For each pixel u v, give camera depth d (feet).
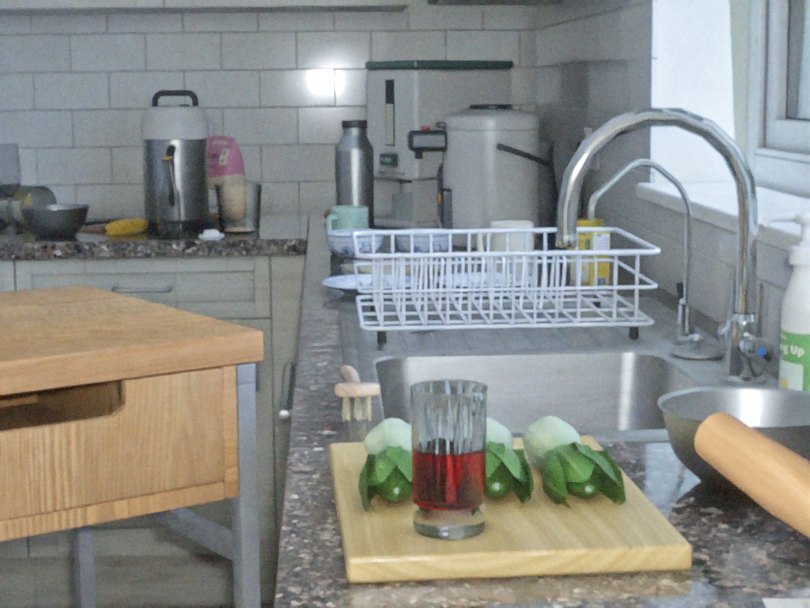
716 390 4.470
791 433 3.977
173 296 11.240
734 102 8.462
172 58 12.835
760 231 6.069
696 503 4.052
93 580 6.899
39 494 5.008
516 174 10.185
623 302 7.311
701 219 7.023
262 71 12.892
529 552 3.451
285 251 11.113
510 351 6.326
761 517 3.914
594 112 10.225
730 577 3.443
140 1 11.746
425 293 6.571
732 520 3.891
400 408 6.283
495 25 12.938
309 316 7.380
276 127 12.969
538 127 10.333
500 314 7.468
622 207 9.322
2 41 12.738
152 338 5.310
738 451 2.157
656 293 8.061
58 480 5.043
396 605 3.284
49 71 12.796
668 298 7.872
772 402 4.442
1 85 12.792
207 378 5.336
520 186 10.214
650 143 8.489
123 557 11.682
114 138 12.910
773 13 8.082
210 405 5.356
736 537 3.745
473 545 3.495
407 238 9.386
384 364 6.225
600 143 5.434
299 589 3.394
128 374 5.163
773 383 5.588
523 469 3.846
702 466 4.102
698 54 8.411
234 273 11.239
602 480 3.974
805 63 8.068
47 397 6.579
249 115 12.942
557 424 4.149
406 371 6.279
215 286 11.246
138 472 5.217
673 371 6.006
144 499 5.249
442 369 6.289
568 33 11.240
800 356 4.808
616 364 6.325
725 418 2.234
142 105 12.881
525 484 3.891
